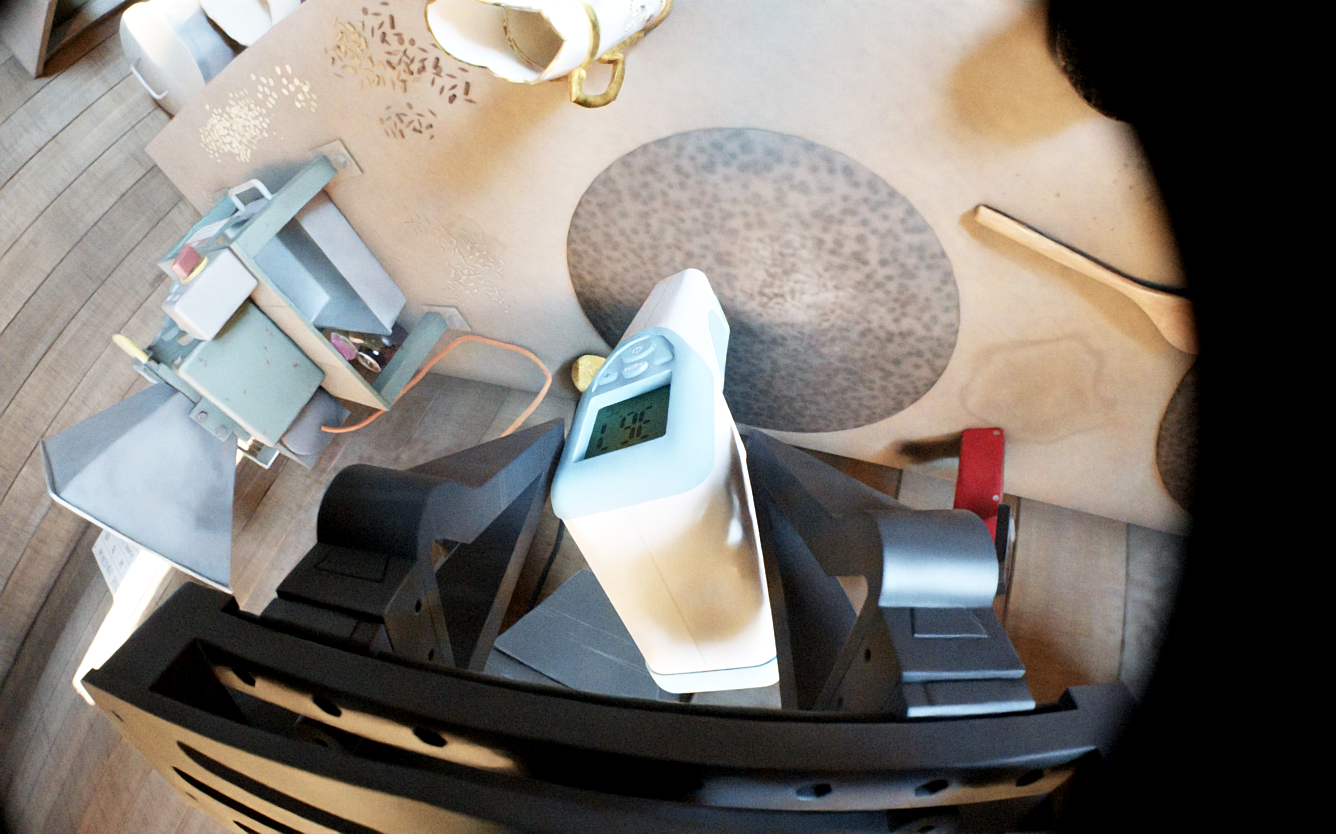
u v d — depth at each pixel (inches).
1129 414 10.29
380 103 16.87
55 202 41.31
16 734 35.24
